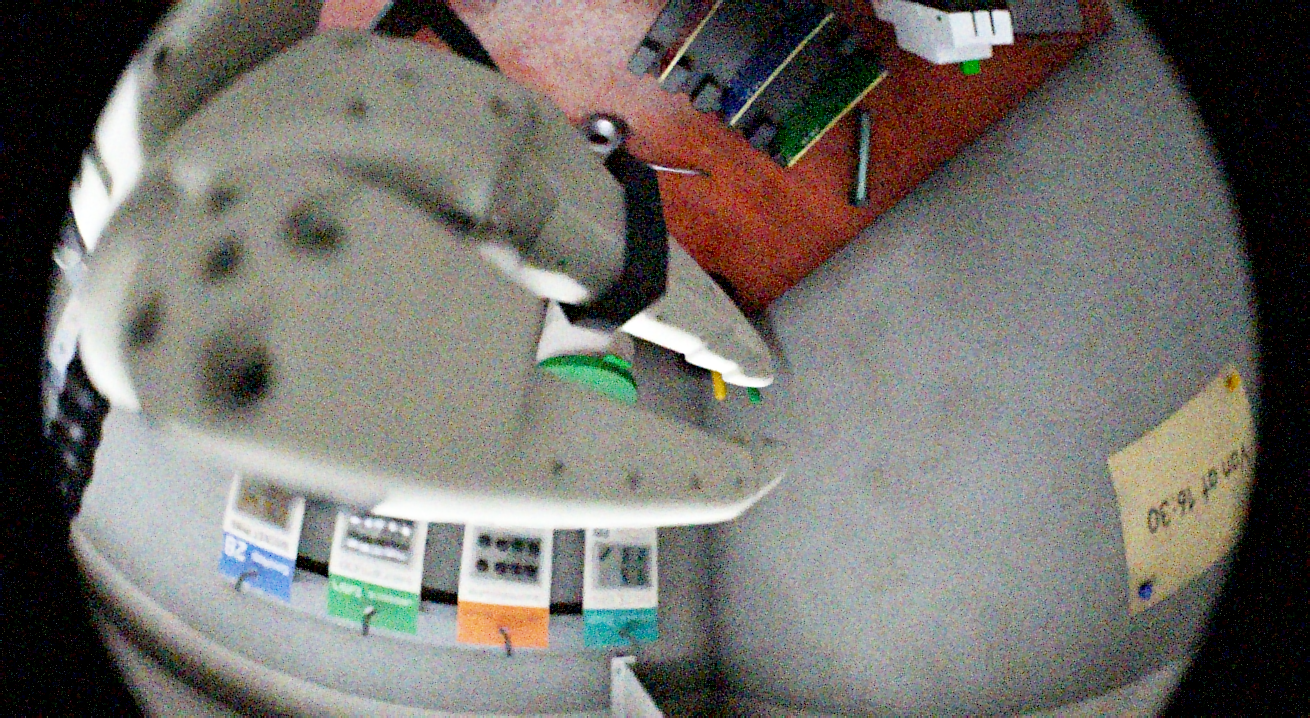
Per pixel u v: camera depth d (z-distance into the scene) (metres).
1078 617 0.075
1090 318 0.114
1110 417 0.095
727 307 0.069
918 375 0.233
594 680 0.257
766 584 0.302
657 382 0.457
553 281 0.061
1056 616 0.090
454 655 0.212
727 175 0.265
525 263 0.057
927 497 0.202
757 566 0.320
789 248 0.330
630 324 0.069
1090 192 0.103
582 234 0.052
